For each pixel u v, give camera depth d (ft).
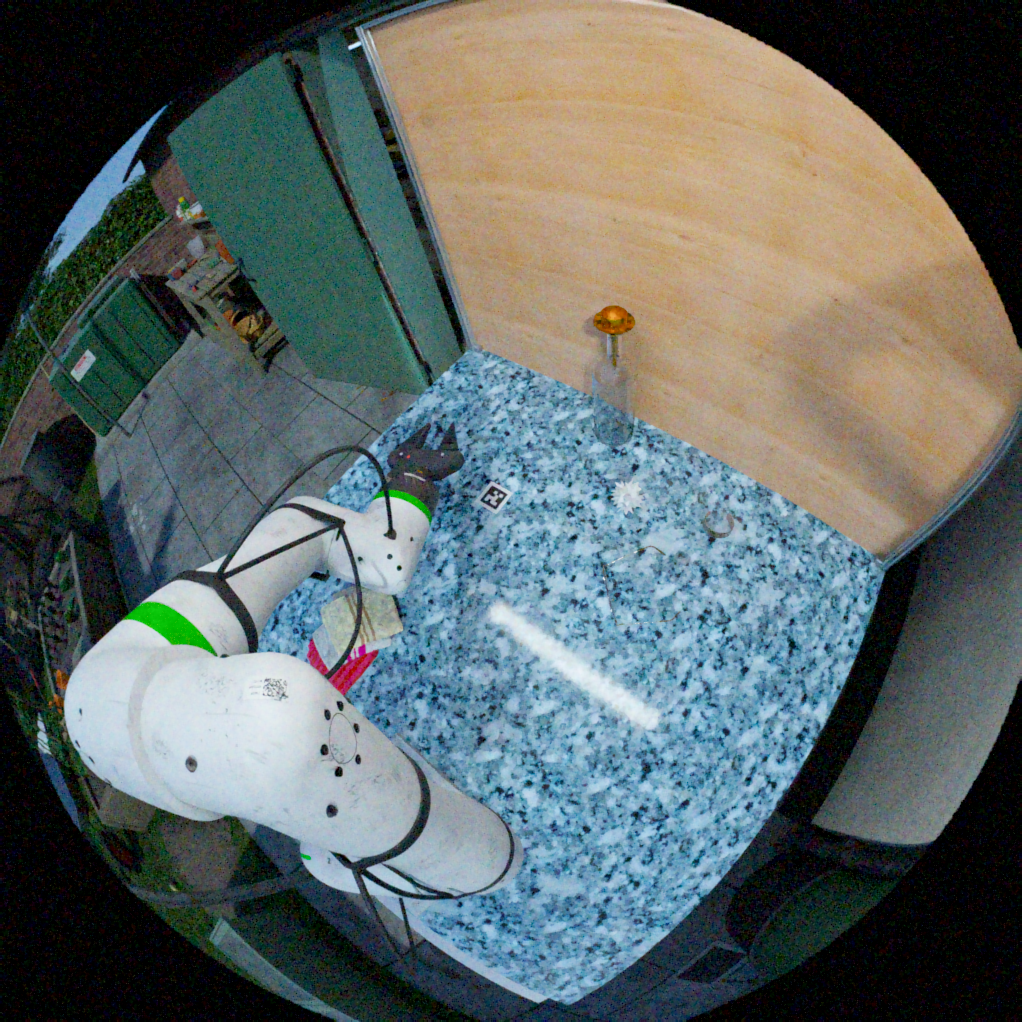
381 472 1.646
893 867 1.157
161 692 0.589
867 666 3.983
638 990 2.748
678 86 1.015
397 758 0.855
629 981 2.897
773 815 3.762
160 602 0.977
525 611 2.648
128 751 0.500
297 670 0.654
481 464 3.212
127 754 0.500
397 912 1.844
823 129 0.755
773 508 2.632
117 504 8.700
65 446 9.397
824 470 2.199
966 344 0.924
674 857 1.796
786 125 0.875
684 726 2.154
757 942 2.118
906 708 2.599
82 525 7.450
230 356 10.347
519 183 2.011
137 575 7.330
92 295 8.323
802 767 3.951
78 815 2.821
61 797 2.918
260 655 0.670
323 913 3.898
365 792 0.685
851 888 1.623
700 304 1.985
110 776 0.526
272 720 0.550
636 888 1.745
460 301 3.350
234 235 5.216
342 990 2.542
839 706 4.121
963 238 0.494
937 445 1.413
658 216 1.703
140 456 9.365
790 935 1.637
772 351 1.888
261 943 2.663
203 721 0.540
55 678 5.064
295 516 1.800
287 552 1.625
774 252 1.448
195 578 1.129
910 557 4.157
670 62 0.907
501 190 2.128
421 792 0.896
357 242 4.818
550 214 2.096
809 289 1.462
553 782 2.146
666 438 3.033
